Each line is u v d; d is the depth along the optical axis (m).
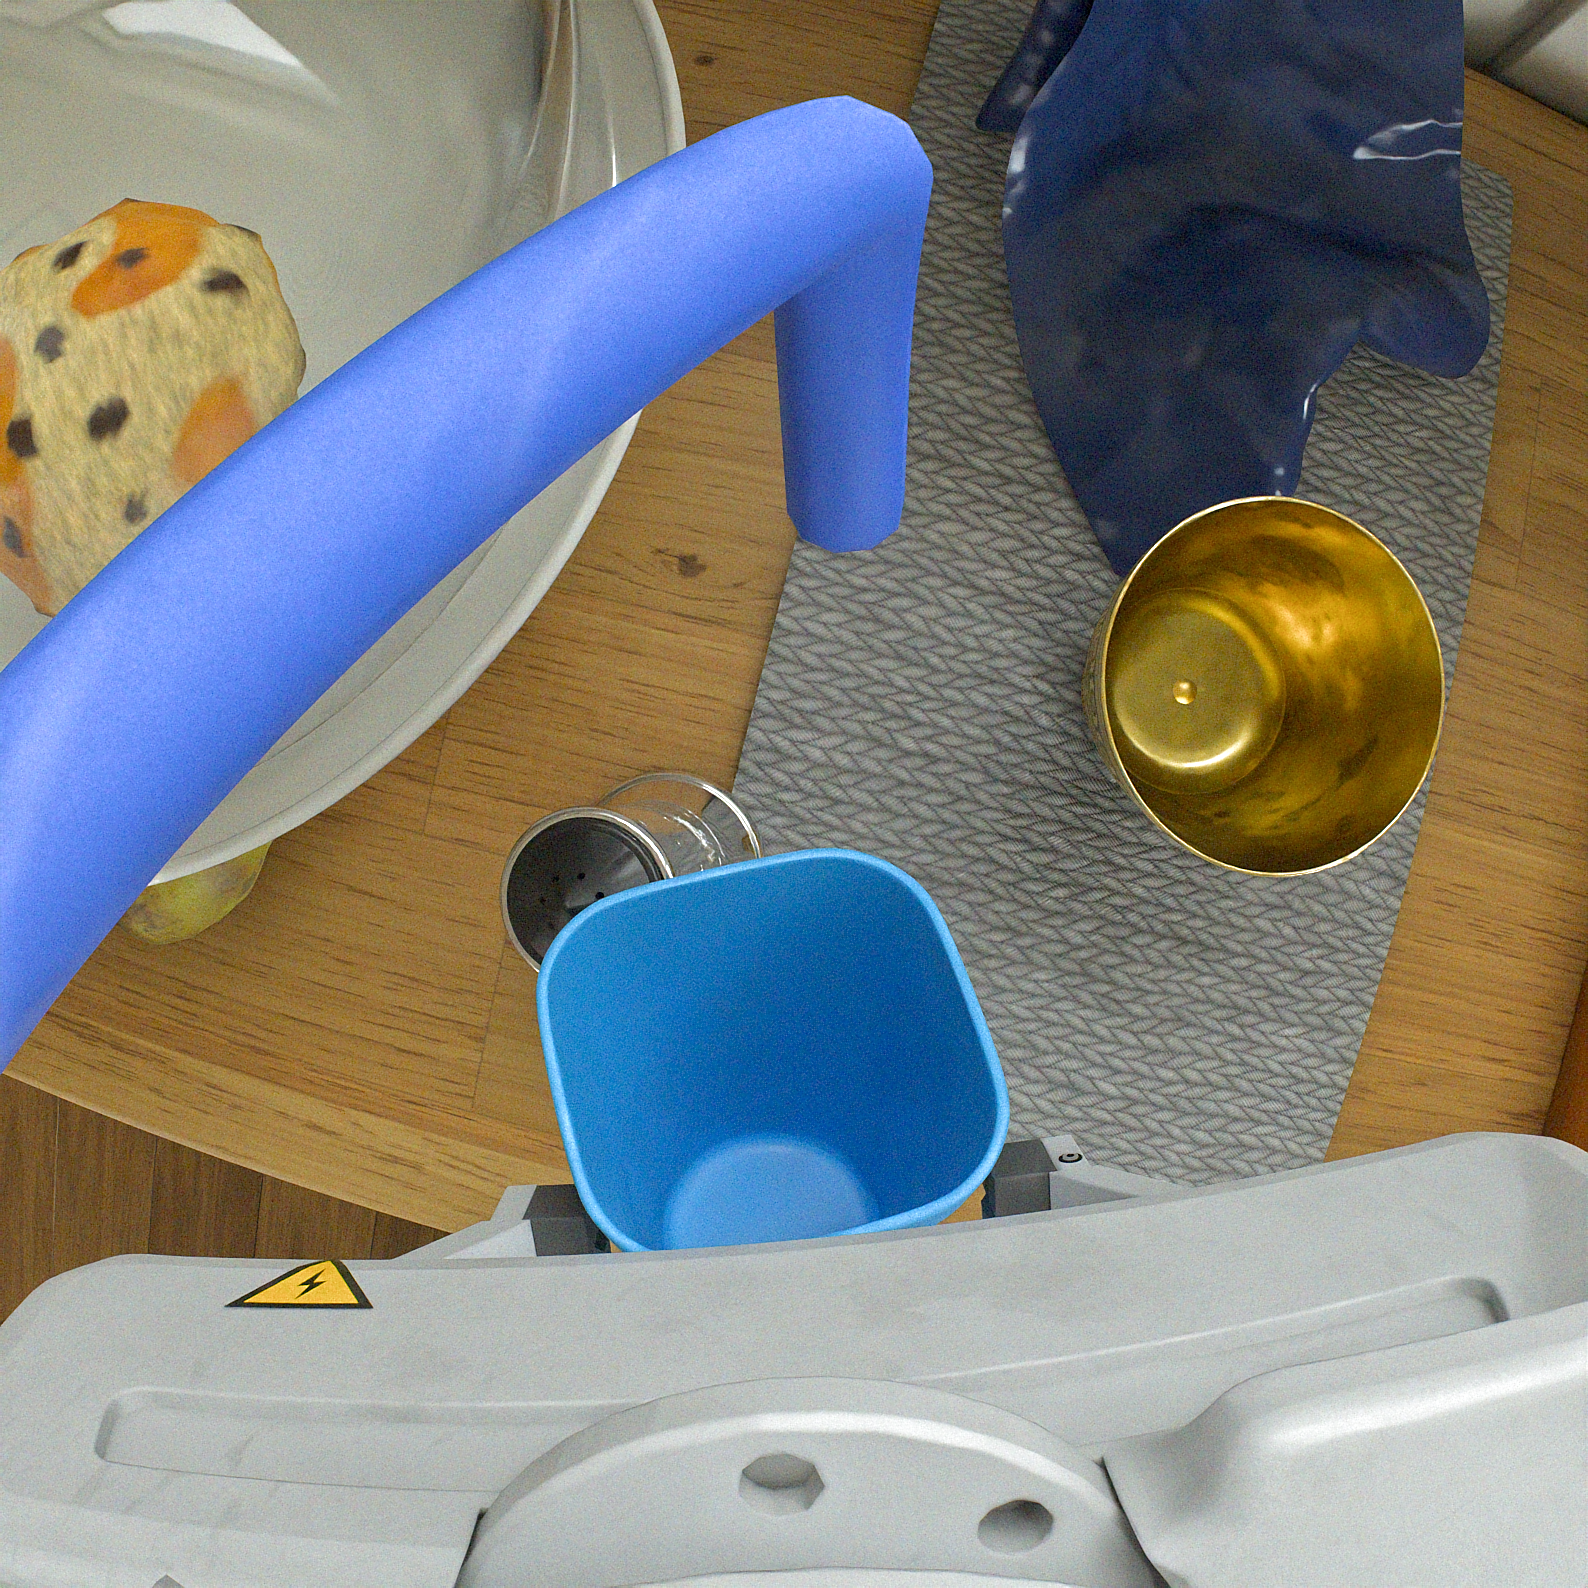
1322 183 0.345
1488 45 0.356
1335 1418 0.083
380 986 0.361
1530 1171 0.134
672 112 0.237
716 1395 0.094
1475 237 0.352
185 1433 0.111
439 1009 0.362
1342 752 0.308
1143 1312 0.124
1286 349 0.316
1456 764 0.366
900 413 0.054
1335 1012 0.363
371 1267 0.148
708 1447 0.089
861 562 0.353
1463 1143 0.148
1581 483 0.362
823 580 0.353
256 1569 0.086
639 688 0.358
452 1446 0.112
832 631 0.354
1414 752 0.278
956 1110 0.208
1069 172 0.332
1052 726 0.357
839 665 0.354
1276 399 0.320
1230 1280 0.127
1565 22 0.311
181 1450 0.107
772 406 0.355
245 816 0.247
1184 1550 0.084
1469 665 0.364
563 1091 0.187
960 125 0.347
